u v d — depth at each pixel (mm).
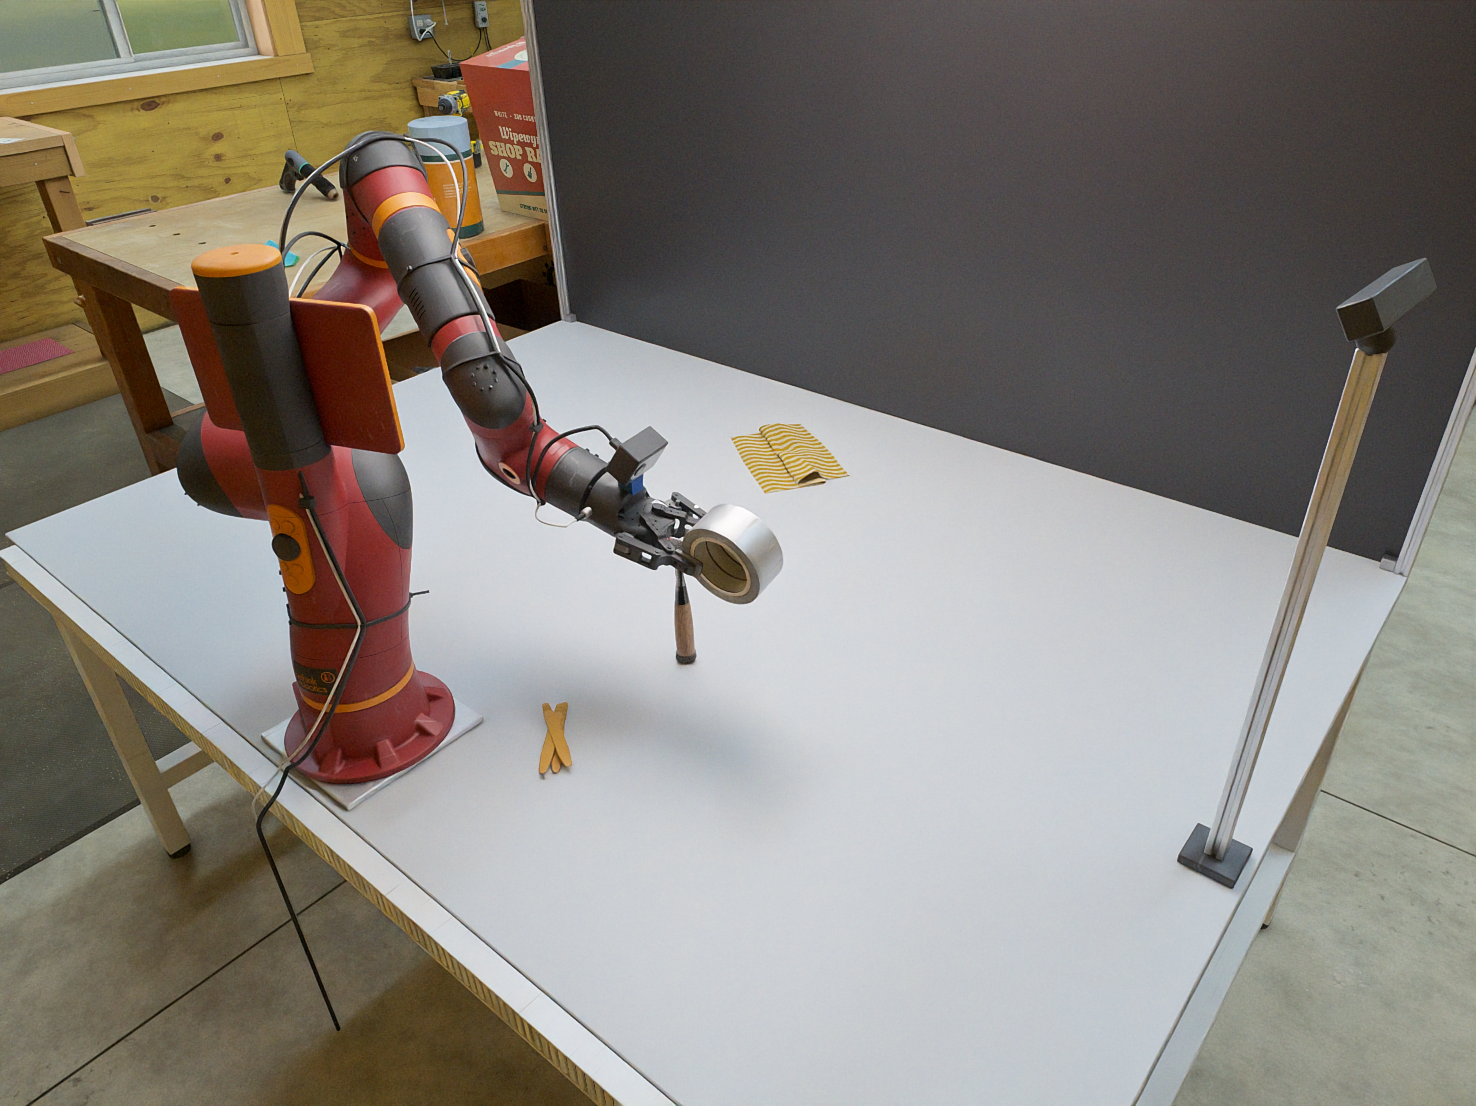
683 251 2267
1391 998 1856
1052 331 1787
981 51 1658
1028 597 1550
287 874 2167
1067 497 1796
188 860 2206
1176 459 1742
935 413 2020
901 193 1861
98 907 2109
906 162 1828
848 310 2048
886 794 1224
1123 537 1683
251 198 3198
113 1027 1881
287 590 1175
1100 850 1144
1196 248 1576
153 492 1908
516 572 1647
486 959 1053
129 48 4638
